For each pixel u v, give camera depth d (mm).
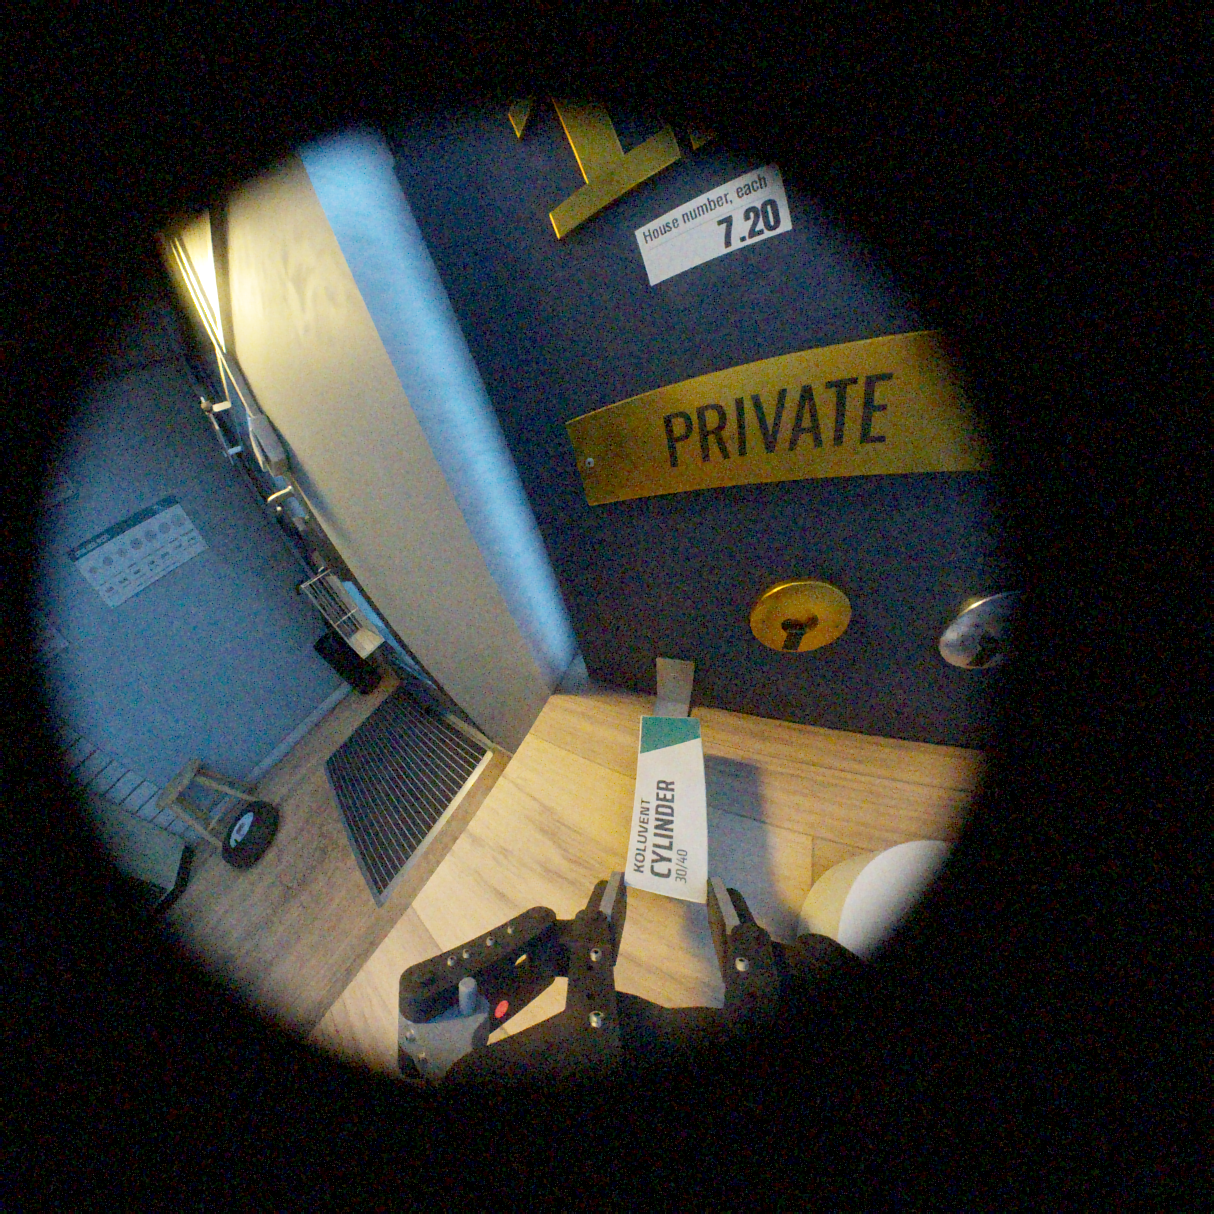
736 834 106
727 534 104
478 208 61
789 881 73
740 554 105
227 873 584
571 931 56
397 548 257
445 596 259
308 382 162
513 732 514
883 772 81
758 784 121
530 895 119
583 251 61
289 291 104
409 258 102
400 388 120
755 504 89
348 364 127
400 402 127
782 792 110
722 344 62
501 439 186
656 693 209
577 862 129
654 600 153
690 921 81
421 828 683
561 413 114
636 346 78
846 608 79
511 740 598
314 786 952
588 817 152
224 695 989
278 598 1243
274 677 1219
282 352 154
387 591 384
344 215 66
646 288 62
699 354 68
